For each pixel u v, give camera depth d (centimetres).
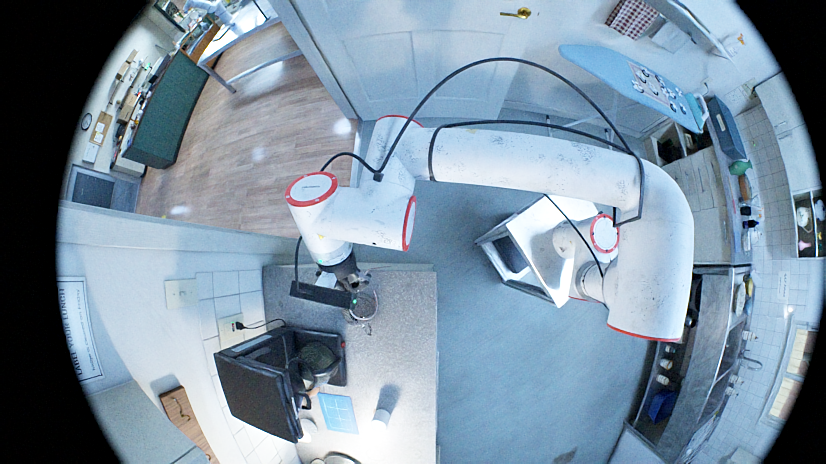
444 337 155.9
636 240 22.1
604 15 55.2
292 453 60.8
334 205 28.3
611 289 27.3
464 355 155.4
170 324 27.2
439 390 154.4
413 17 69.5
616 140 161.6
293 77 164.4
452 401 154.0
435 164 28.2
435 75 114.4
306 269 66.8
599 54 73.6
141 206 161.0
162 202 160.6
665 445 82.6
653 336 18.2
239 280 55.3
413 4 61.6
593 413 152.6
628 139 161.7
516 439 152.2
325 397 64.9
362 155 160.6
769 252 46.4
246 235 58.2
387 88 124.2
